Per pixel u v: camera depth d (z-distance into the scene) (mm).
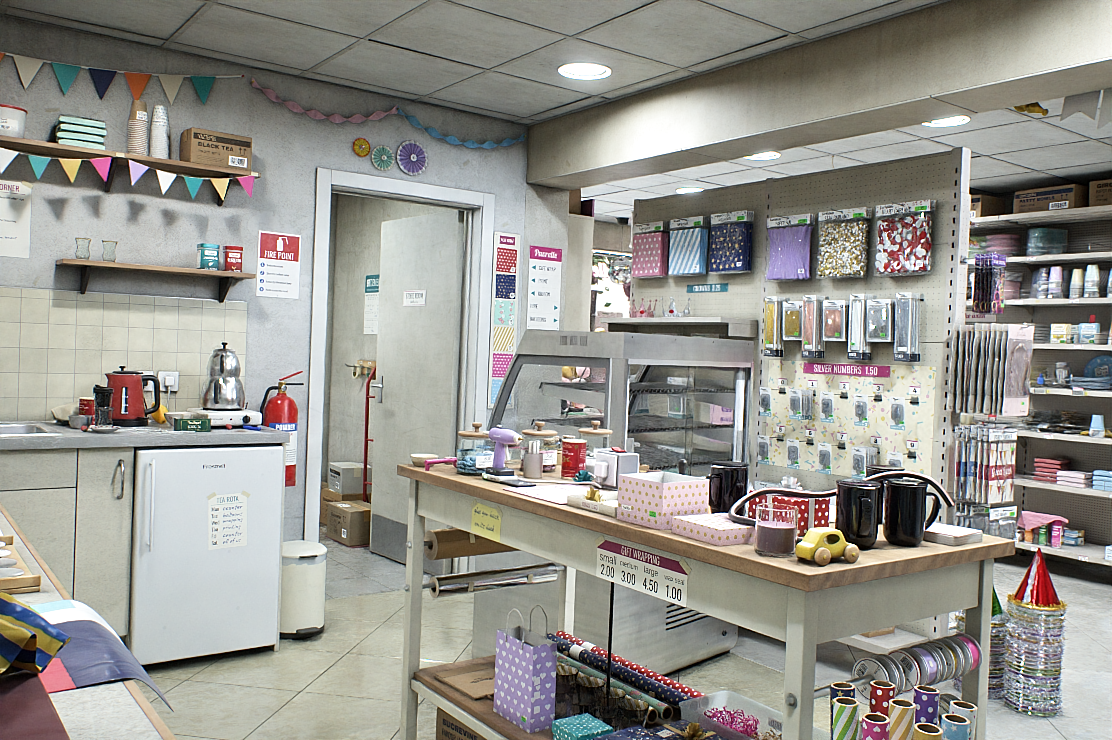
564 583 3277
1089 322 5917
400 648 3961
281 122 4359
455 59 4039
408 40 3815
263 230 4328
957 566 2010
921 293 3894
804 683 1707
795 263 4331
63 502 3375
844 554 1760
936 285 3840
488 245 5030
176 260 4108
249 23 3678
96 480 3436
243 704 3287
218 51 4055
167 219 4080
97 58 3895
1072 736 3299
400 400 5526
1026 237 6483
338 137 4525
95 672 1029
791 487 2061
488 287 5039
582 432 3035
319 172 4462
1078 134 4868
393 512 5561
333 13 3529
